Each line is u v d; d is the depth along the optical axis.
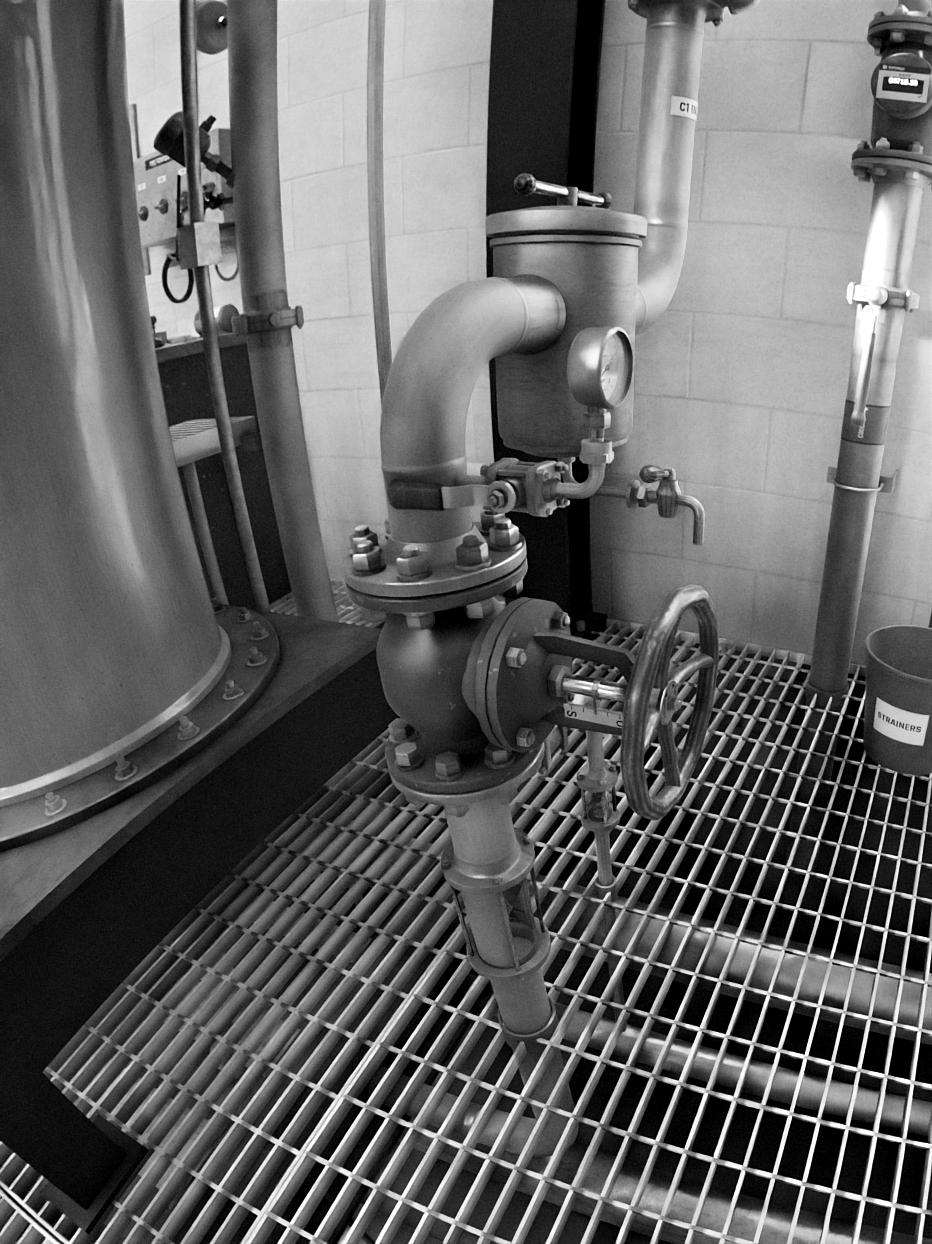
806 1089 1.535
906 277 1.298
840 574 1.713
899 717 1.576
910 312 1.395
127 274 0.590
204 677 0.924
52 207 0.435
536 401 0.688
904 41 0.974
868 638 1.612
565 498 0.578
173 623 0.835
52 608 0.639
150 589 0.776
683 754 0.743
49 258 0.461
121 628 0.741
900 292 1.287
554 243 0.587
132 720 0.795
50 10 0.310
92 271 0.525
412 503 0.531
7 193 0.380
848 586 1.733
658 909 1.778
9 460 0.522
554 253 0.593
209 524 1.774
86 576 0.668
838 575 1.717
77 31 0.351
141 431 0.697
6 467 0.522
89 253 0.510
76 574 0.654
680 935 1.716
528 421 0.703
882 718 1.609
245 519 1.072
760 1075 1.549
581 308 0.637
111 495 0.669
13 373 0.483
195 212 0.729
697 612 0.664
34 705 0.662
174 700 0.861
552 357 0.660
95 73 0.403
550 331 0.629
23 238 0.421
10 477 0.531
